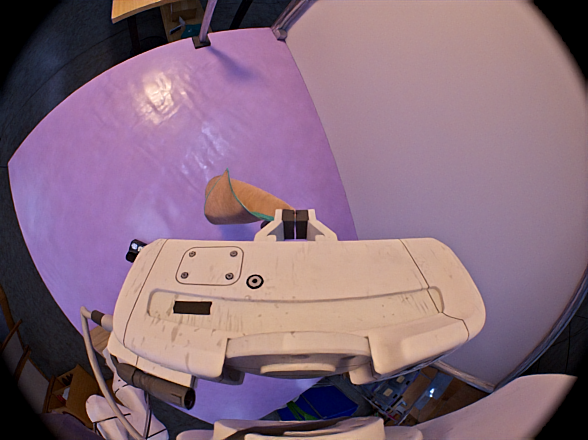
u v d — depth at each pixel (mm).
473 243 421
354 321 70
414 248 99
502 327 346
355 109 567
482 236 385
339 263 92
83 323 60
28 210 185
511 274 309
